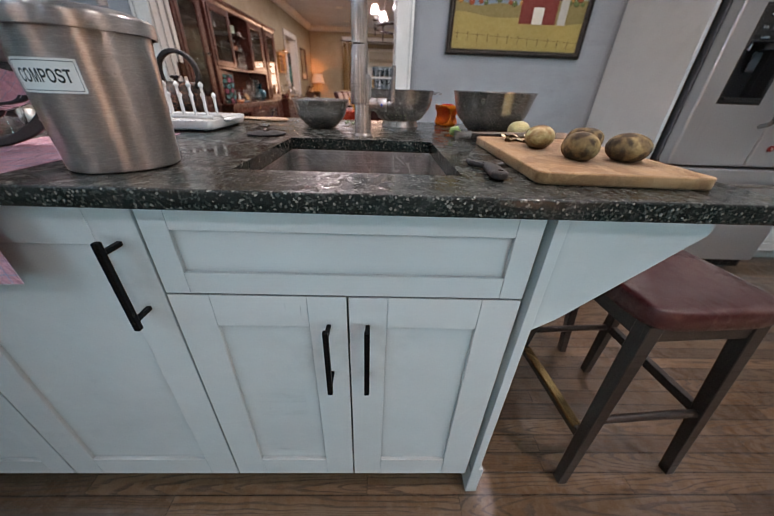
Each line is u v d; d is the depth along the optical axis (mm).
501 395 647
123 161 426
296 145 803
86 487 842
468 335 568
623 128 1917
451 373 621
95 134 399
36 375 605
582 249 478
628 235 467
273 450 756
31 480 852
